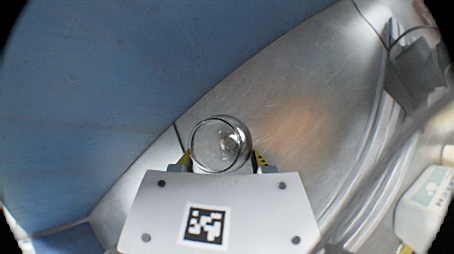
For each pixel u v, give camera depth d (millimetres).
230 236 71
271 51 232
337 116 198
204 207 86
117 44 85
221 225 77
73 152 130
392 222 137
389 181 130
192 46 142
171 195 92
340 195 163
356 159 171
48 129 78
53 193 135
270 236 70
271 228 75
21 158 54
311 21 211
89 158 166
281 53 227
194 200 91
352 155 187
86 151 150
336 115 199
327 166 199
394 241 121
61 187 148
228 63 213
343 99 195
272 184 102
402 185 141
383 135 144
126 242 59
